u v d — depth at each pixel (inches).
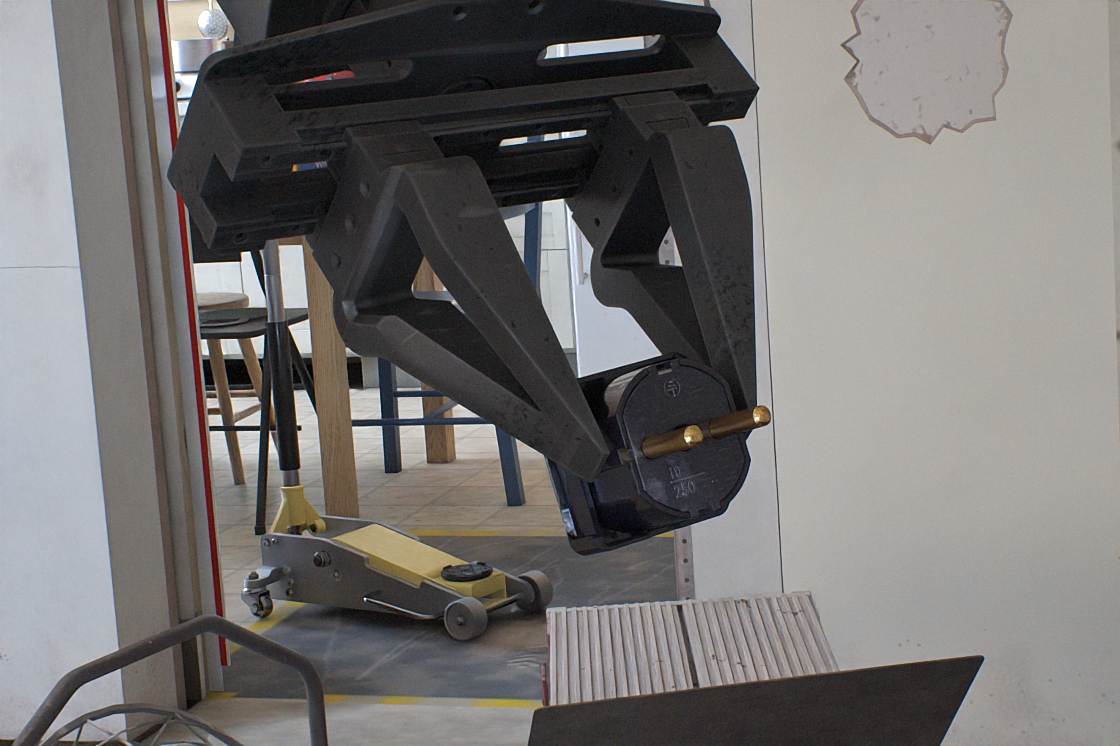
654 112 23.40
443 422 219.99
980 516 135.98
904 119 133.44
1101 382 132.63
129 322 156.31
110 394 153.80
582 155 24.25
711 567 141.37
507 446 218.42
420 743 152.54
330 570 183.75
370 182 21.51
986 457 135.28
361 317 22.21
